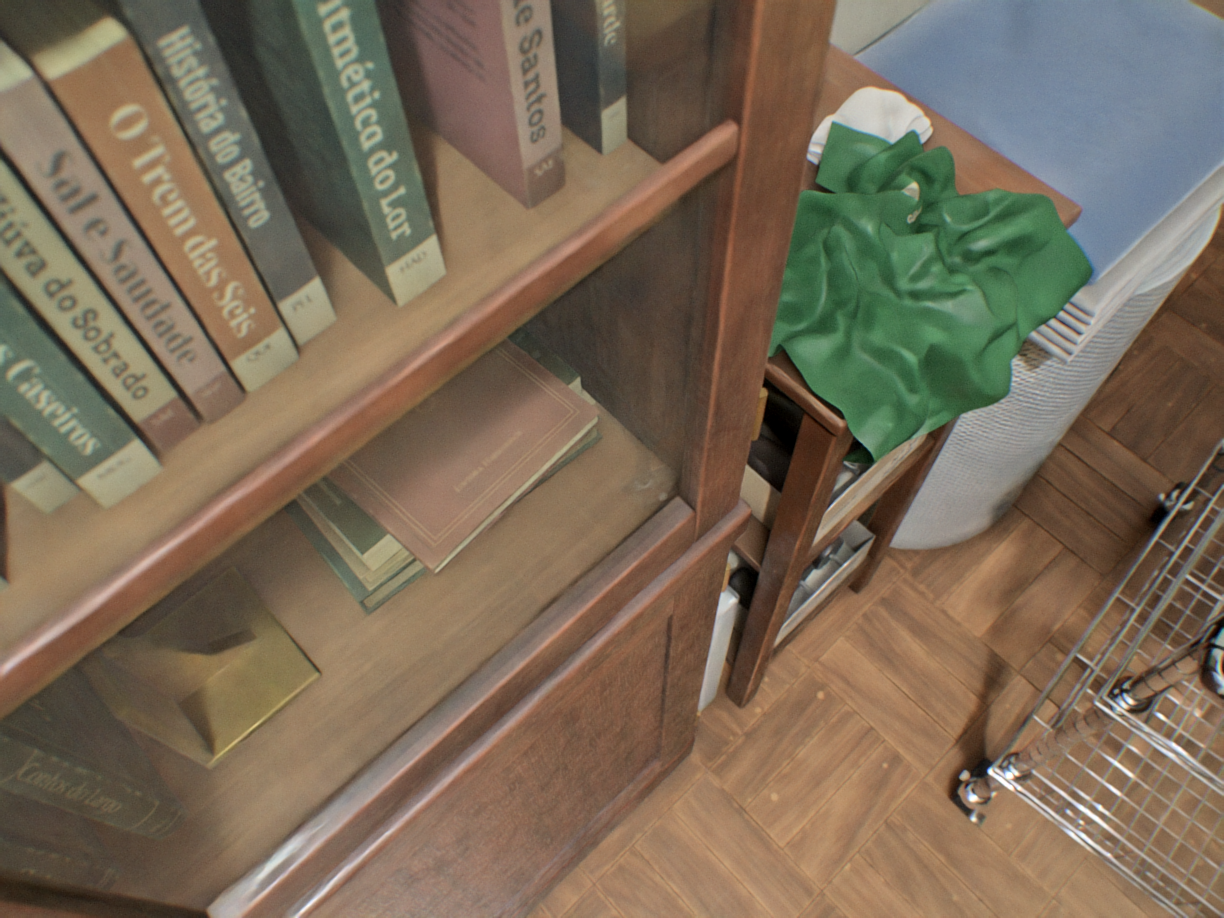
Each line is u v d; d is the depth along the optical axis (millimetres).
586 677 690
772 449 1037
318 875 588
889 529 1300
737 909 1313
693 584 766
